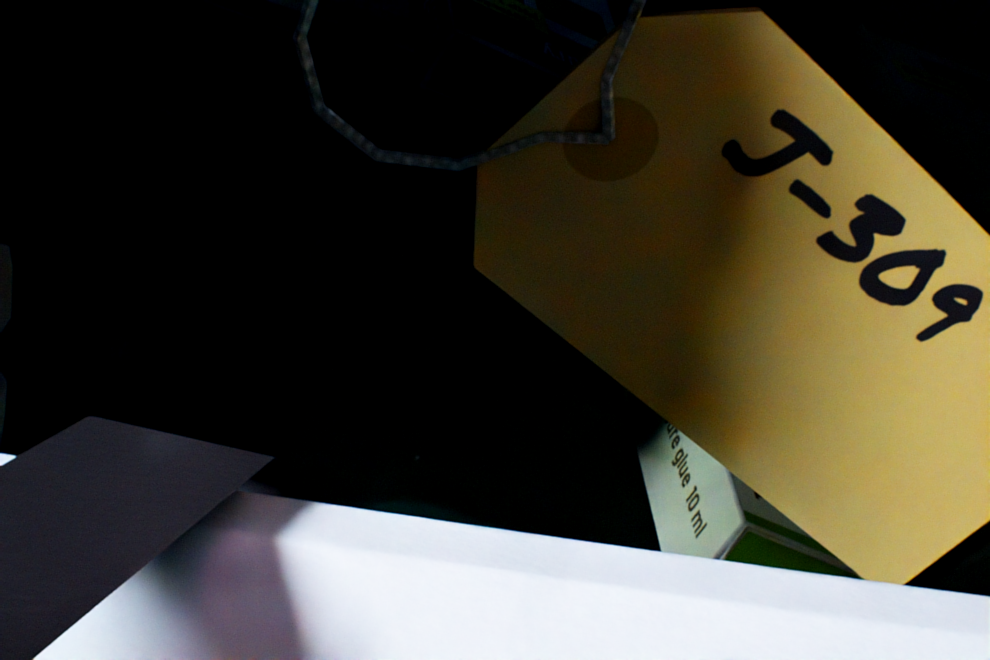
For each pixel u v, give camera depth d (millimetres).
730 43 220
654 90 222
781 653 69
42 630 55
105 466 72
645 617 70
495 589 70
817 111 225
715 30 218
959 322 244
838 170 230
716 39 219
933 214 235
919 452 255
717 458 253
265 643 64
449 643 66
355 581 69
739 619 70
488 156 224
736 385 246
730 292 238
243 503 75
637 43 218
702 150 227
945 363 248
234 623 65
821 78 223
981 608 75
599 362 242
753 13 218
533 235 231
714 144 227
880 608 73
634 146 226
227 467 75
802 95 224
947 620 73
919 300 242
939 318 244
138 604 65
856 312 242
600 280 236
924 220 235
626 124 224
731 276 237
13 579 58
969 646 71
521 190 228
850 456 255
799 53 221
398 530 74
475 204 229
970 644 71
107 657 62
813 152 228
